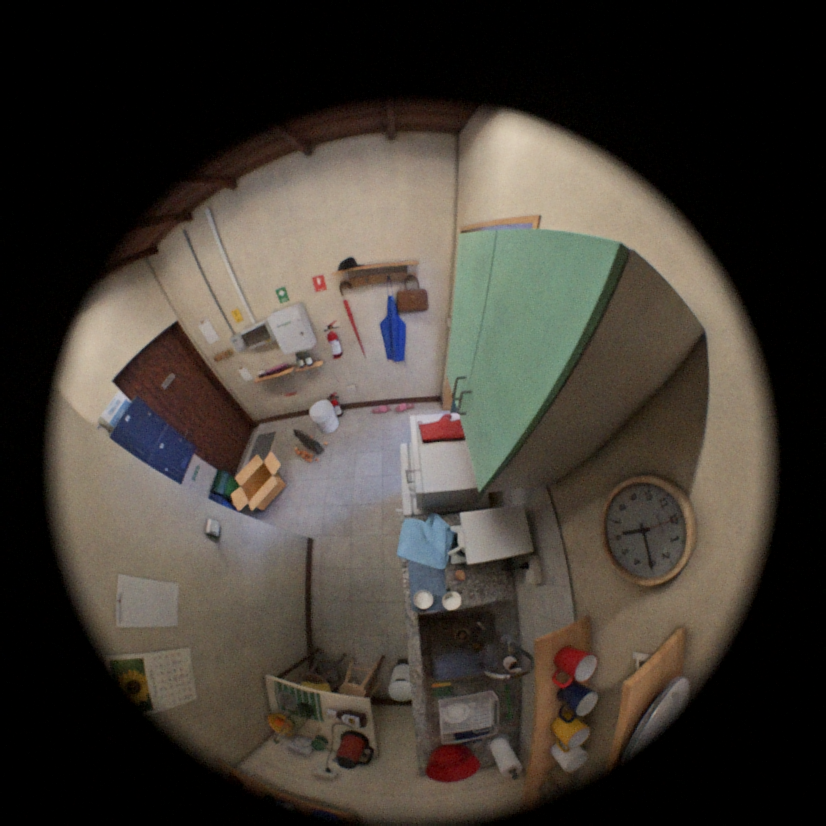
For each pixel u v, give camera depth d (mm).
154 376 795
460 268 403
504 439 370
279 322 1291
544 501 606
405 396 2552
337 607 1438
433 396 2579
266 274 935
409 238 914
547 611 499
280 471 2185
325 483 2087
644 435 222
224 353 1450
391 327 1657
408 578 839
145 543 274
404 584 824
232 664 428
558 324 161
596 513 369
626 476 277
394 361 1934
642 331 100
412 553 890
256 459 1930
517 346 265
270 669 651
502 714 403
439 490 831
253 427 2611
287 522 1855
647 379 157
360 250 970
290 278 1047
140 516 277
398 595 1507
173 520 438
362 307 1451
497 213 384
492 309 311
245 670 478
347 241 881
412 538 928
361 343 1754
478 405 497
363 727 428
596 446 348
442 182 471
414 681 563
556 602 464
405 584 824
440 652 751
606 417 252
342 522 1863
